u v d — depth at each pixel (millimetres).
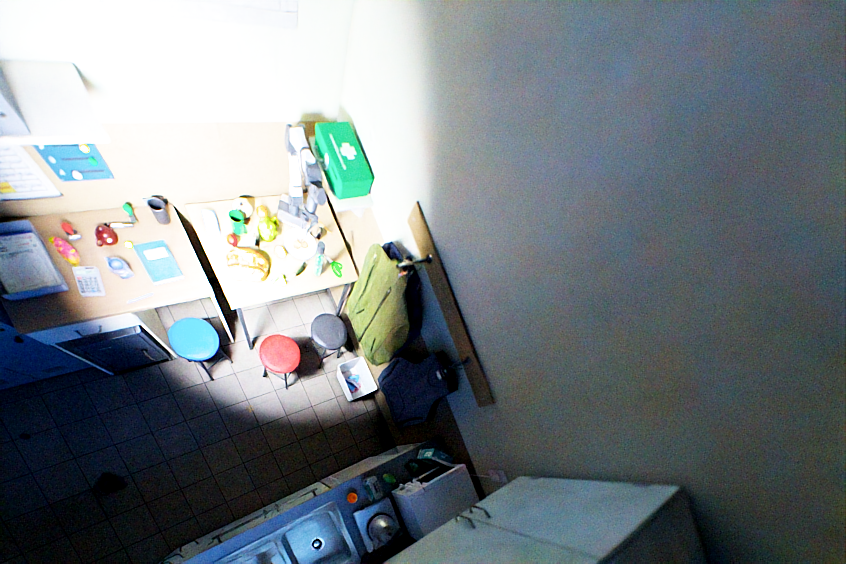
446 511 1539
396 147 1200
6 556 1753
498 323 1114
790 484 624
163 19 947
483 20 764
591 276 787
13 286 1270
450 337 1388
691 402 712
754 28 459
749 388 619
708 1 483
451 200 1073
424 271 1358
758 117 487
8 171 1134
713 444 708
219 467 2184
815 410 557
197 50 1043
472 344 1272
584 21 611
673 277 651
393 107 1131
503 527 960
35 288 1296
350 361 2372
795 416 581
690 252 614
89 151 1175
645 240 666
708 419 697
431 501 1510
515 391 1177
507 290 1024
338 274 1827
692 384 697
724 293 596
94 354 1696
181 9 937
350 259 1861
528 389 1118
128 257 1440
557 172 758
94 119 966
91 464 1917
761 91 475
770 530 682
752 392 618
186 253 1531
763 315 565
